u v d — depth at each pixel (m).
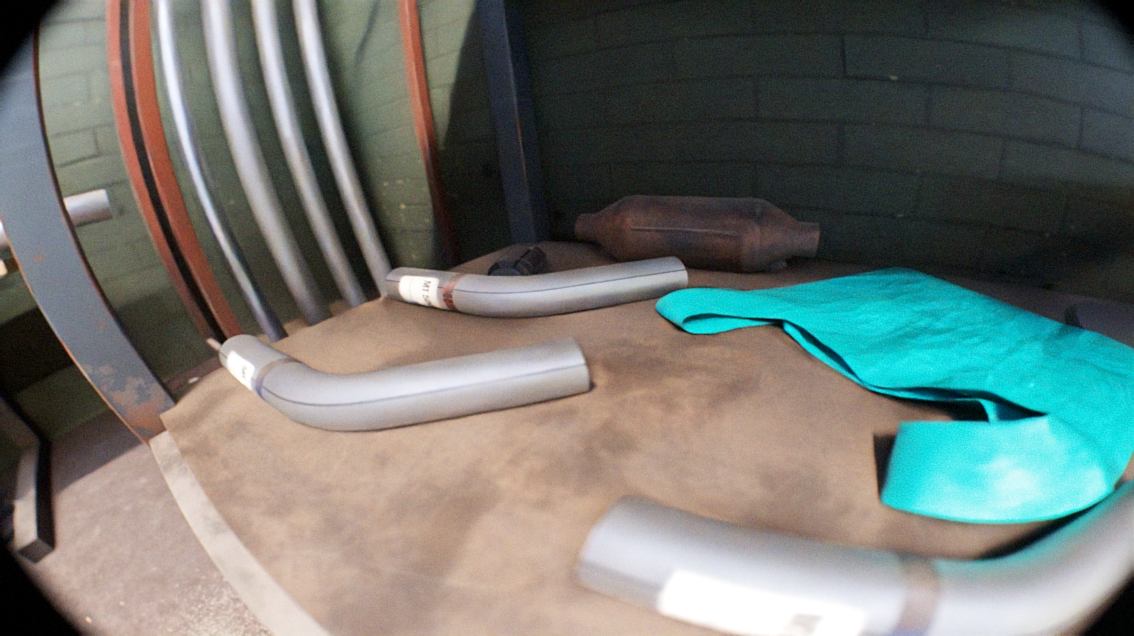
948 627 0.056
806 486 0.158
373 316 0.401
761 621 0.080
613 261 0.535
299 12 0.556
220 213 0.515
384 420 0.207
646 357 0.288
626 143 0.569
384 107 0.745
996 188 0.350
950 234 0.412
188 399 0.247
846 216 0.476
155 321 0.594
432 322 0.376
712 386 0.246
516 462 0.193
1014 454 0.099
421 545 0.141
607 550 0.108
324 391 0.204
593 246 0.625
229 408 0.238
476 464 0.192
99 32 0.296
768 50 0.403
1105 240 0.283
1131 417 0.122
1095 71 0.189
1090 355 0.191
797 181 0.484
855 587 0.078
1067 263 0.331
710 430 0.206
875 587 0.075
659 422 0.217
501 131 0.579
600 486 0.174
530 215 0.643
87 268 0.167
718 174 0.532
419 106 0.651
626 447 0.199
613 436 0.208
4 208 0.102
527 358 0.230
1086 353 0.195
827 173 0.459
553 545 0.142
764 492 0.159
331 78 0.771
